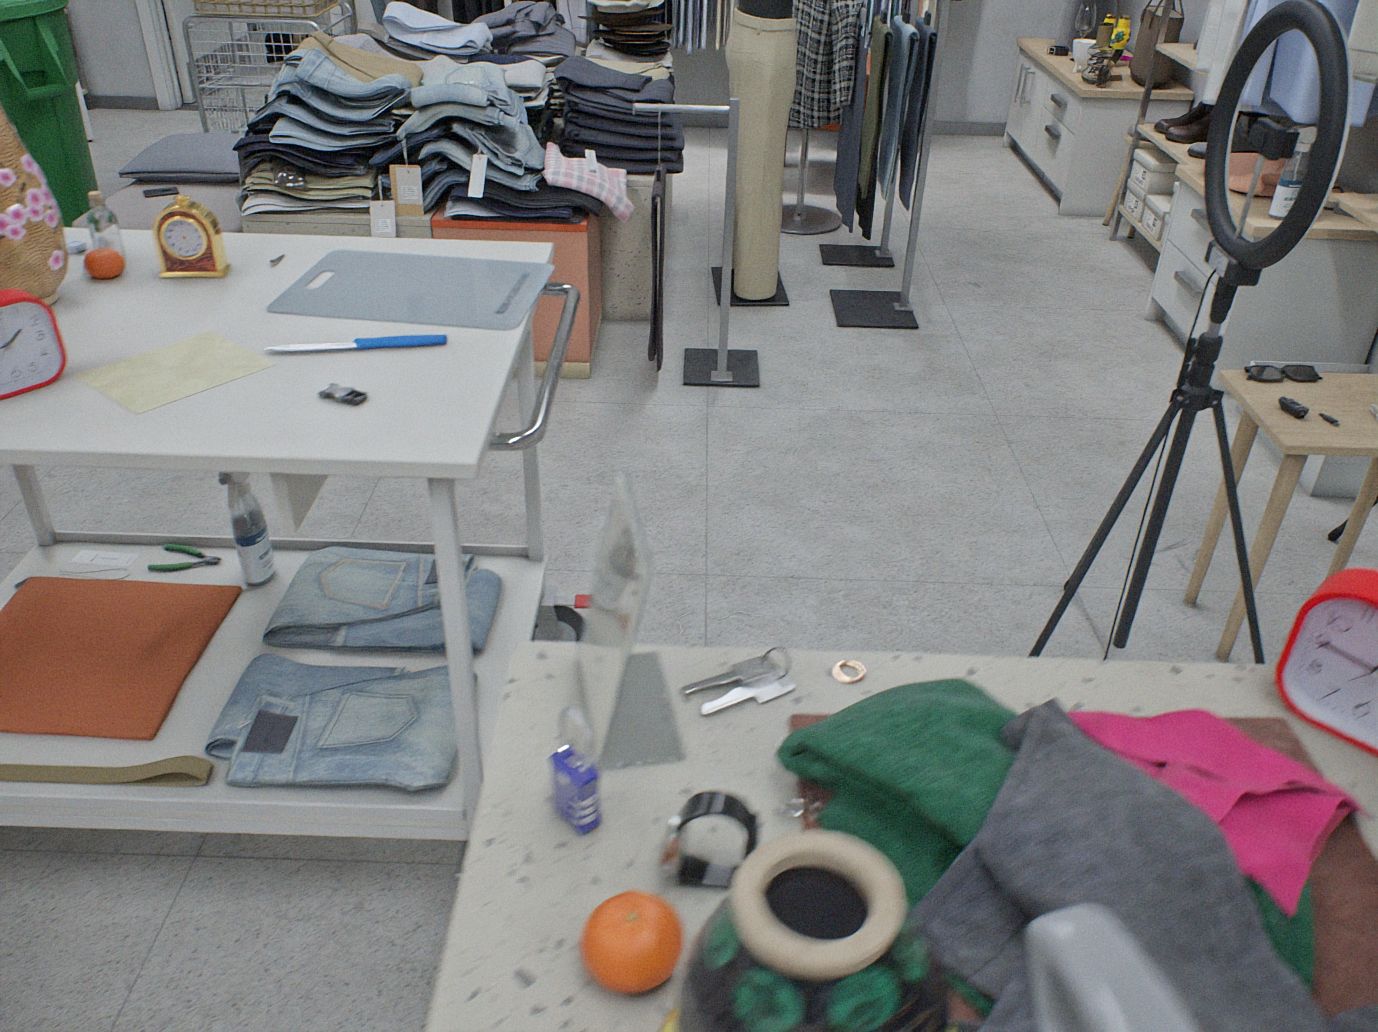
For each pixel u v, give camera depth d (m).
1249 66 1.682
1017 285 3.947
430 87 2.876
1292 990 0.558
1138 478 1.865
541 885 0.638
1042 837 0.603
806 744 0.677
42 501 2.022
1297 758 0.733
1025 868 0.591
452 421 1.270
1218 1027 0.514
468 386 1.346
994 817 0.617
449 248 1.746
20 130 3.433
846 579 2.436
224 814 1.538
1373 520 2.693
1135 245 4.340
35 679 1.738
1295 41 2.834
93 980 1.578
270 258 1.690
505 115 2.959
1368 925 0.624
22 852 1.762
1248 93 2.838
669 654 0.812
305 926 1.661
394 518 2.591
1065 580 2.452
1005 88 5.595
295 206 3.004
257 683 1.697
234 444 1.214
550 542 2.525
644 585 0.644
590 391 3.165
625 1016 0.571
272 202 2.982
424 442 1.228
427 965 1.611
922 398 3.181
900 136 3.343
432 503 1.255
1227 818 0.648
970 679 0.797
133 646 1.810
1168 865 0.589
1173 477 1.910
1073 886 0.578
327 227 3.019
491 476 2.760
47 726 1.652
